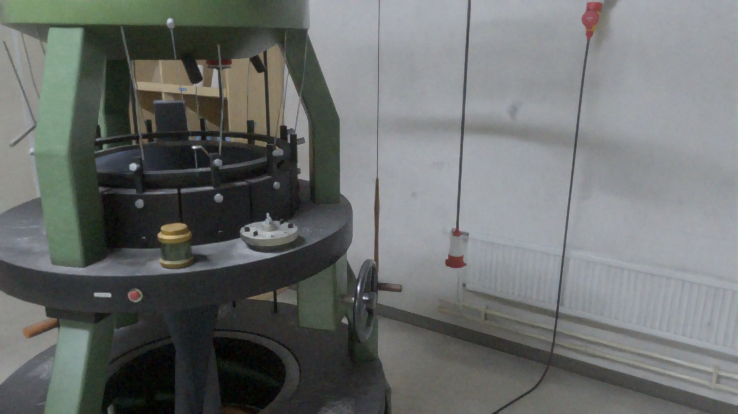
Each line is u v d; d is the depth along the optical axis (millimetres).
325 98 1552
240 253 1261
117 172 1258
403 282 3851
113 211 1261
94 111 1167
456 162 3445
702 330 2852
